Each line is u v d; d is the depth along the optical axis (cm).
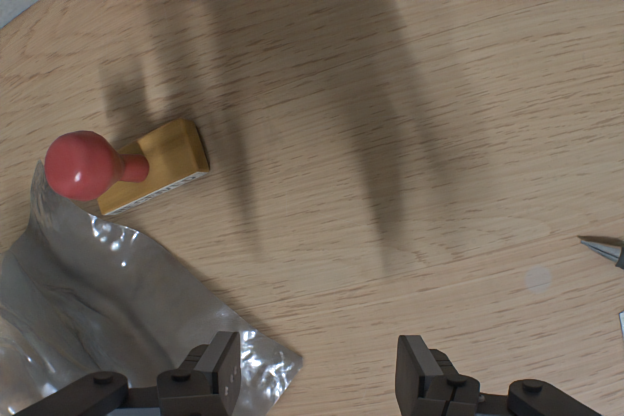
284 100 22.8
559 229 19.2
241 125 23.6
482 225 20.2
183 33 24.5
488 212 20.1
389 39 21.2
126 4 25.7
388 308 21.6
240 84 23.5
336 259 22.3
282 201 23.0
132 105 25.6
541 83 19.2
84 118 26.7
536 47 19.2
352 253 22.0
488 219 20.1
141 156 23.1
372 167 21.7
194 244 24.5
